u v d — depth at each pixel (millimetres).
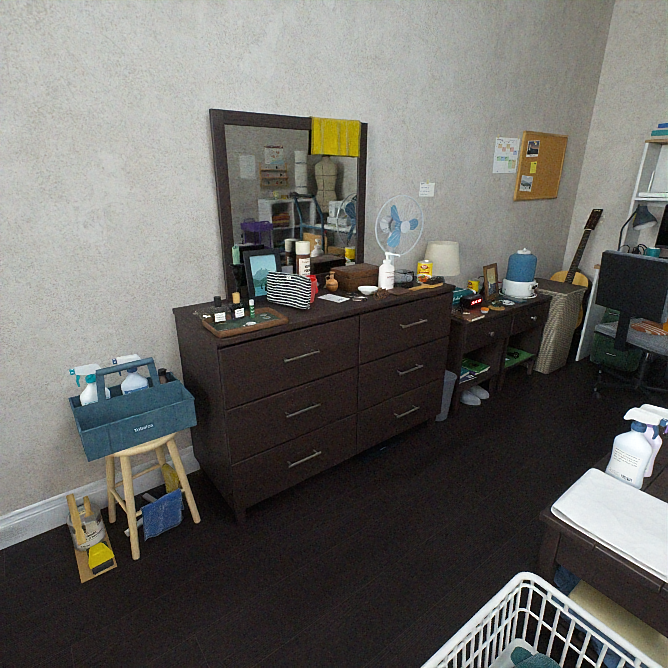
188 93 1532
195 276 1742
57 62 1290
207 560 1530
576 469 1998
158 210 1584
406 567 1499
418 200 2398
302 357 1546
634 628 1144
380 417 1983
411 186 2333
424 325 1984
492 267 2669
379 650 1237
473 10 2240
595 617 1058
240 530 1659
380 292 1796
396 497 1827
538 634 1176
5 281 1367
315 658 1217
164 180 1567
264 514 1738
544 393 2699
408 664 1201
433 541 1606
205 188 1665
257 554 1553
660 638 1123
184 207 1637
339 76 1877
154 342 1717
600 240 3418
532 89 2736
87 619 1327
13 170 1300
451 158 2462
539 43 2646
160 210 1588
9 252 1352
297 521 1702
